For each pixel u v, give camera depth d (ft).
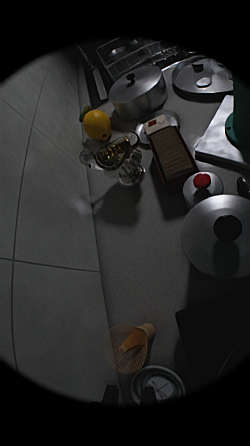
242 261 0.483
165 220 1.095
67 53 2.951
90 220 1.335
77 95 2.364
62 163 1.269
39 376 0.509
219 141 1.040
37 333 0.598
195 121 1.247
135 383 0.786
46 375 0.537
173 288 0.935
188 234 0.592
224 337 0.597
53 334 0.659
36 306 0.647
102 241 1.272
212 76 1.316
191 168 0.921
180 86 1.450
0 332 0.476
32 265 0.711
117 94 1.481
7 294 0.560
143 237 1.127
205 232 0.562
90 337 0.842
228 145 1.002
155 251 1.057
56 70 1.928
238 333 0.579
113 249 1.204
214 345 0.603
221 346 0.589
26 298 0.623
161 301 0.940
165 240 1.051
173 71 1.493
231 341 0.579
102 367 0.815
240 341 0.563
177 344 0.823
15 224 0.708
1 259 0.592
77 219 1.173
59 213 1.019
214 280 0.852
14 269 0.626
